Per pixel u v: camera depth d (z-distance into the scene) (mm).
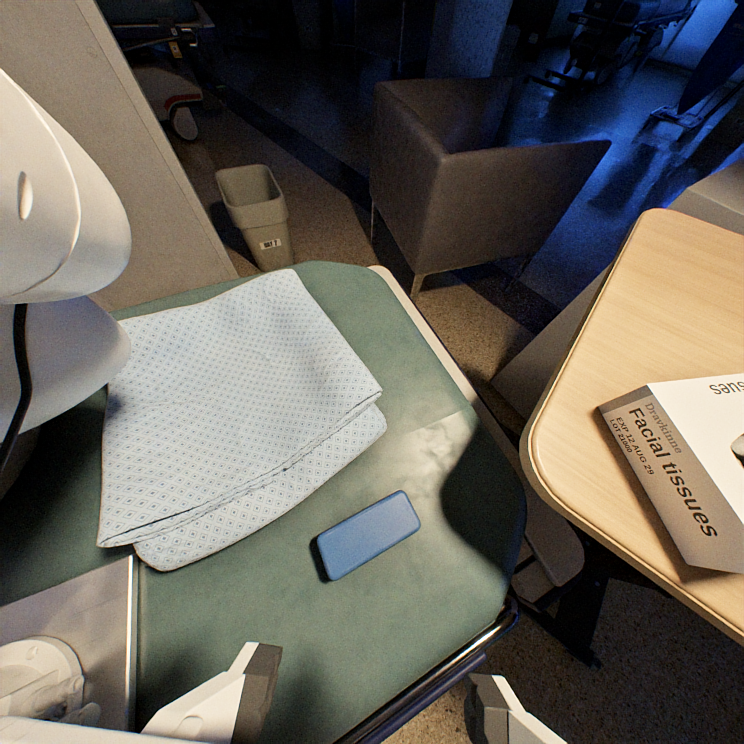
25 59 637
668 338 266
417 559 287
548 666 787
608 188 2202
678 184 2300
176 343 344
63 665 221
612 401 211
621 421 205
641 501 190
